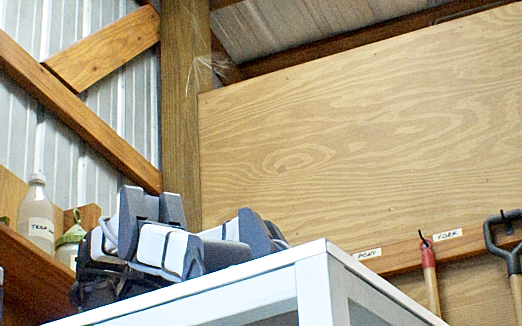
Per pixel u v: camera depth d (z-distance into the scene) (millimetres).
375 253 3177
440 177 3243
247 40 4616
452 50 3424
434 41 3467
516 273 2919
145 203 1633
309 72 3618
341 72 3565
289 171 3477
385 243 3223
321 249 1062
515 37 3347
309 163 3459
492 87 3304
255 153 3563
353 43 4567
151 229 1555
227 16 4503
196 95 3775
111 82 3601
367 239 3254
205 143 3666
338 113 3498
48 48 3252
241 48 4659
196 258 1339
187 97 3786
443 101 3355
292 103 3591
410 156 3318
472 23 3437
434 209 3205
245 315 1097
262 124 3603
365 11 4472
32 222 2315
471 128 3272
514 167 3155
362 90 3499
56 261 2200
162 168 3694
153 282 1987
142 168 3556
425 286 3108
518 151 3172
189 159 3662
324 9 4465
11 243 2091
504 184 3144
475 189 3177
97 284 1809
